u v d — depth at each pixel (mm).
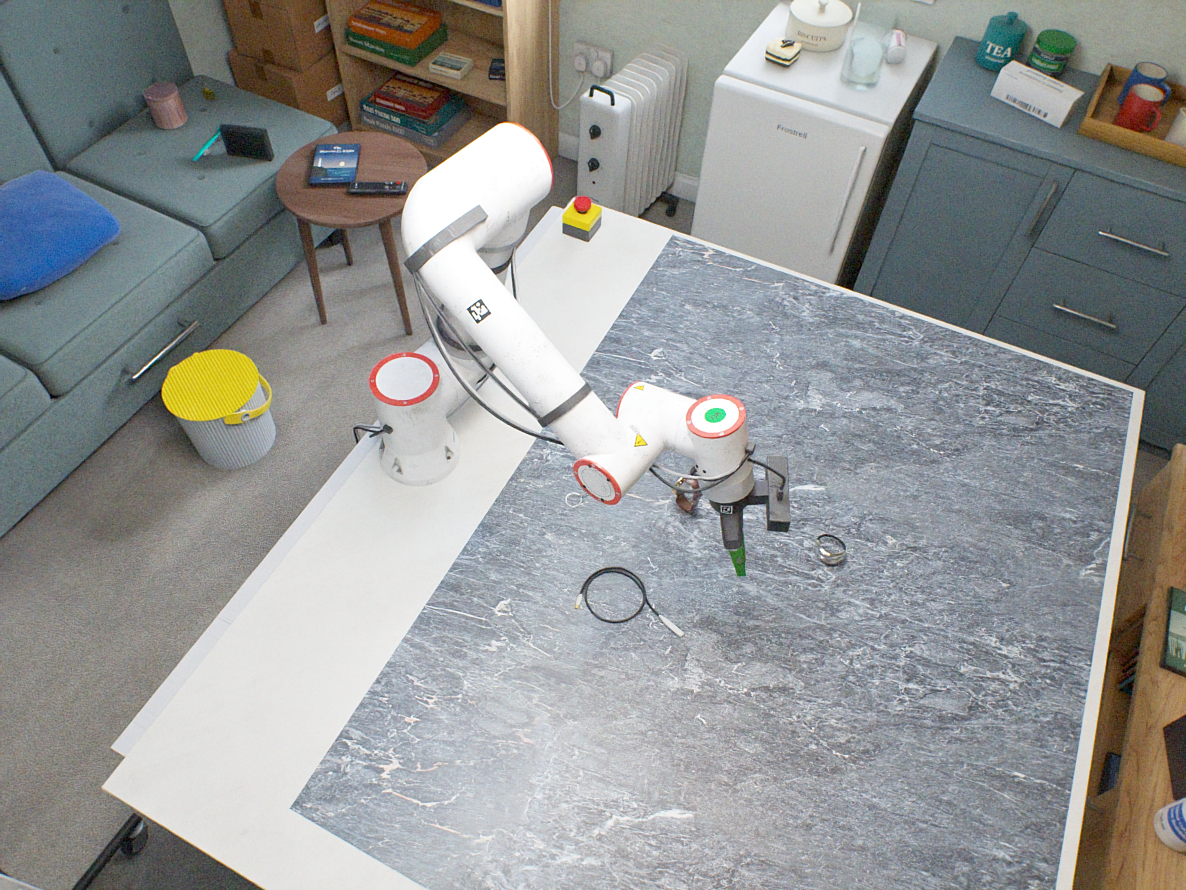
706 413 1157
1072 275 2352
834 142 2284
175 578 2351
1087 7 2269
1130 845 1484
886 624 1433
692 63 2940
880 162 2343
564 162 3469
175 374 2445
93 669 2195
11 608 2287
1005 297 2499
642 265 1931
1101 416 1705
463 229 1093
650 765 1290
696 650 1399
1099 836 1565
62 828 1972
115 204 2602
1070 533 1545
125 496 2501
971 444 1657
